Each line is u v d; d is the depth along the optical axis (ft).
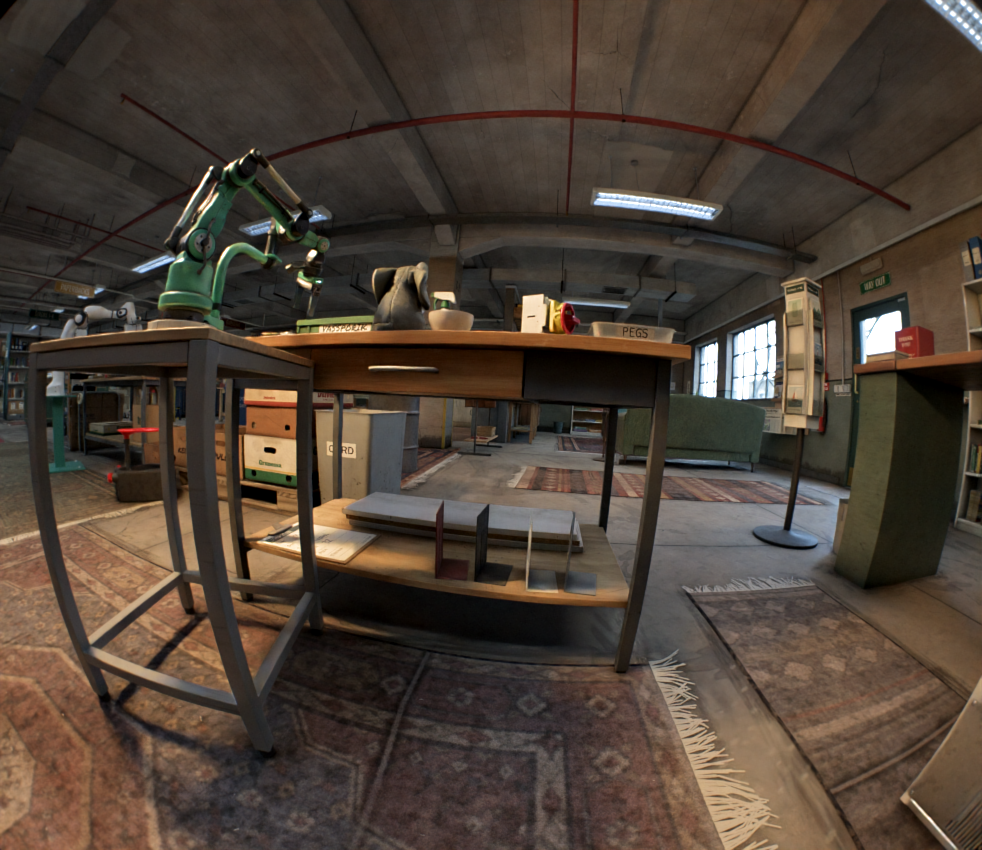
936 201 4.560
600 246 15.207
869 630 2.336
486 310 31.847
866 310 9.039
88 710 0.903
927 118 2.976
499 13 4.753
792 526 6.129
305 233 2.366
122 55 2.448
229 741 1.307
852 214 8.701
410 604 3.400
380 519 3.678
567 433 31.666
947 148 3.254
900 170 5.426
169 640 1.939
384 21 4.747
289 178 11.066
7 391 10.222
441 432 15.836
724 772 1.353
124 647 1.612
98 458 6.904
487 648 2.795
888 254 7.356
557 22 4.928
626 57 5.723
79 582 2.016
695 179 10.413
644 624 3.182
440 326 2.463
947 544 3.851
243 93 5.982
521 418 27.479
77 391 7.239
